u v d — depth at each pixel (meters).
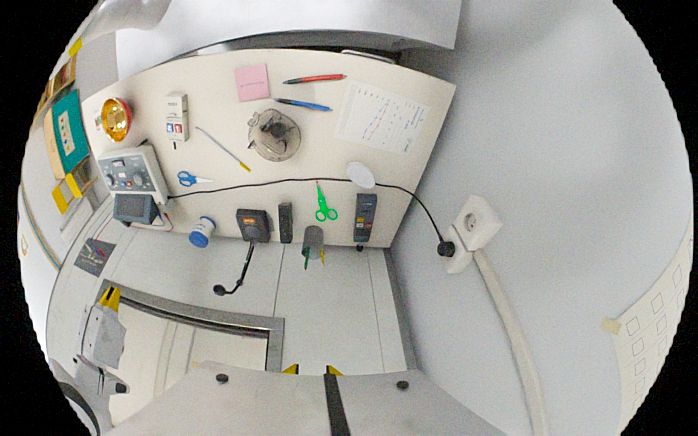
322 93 0.386
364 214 0.618
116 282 0.401
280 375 0.078
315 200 0.597
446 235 0.458
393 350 0.521
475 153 0.413
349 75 0.363
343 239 0.735
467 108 0.429
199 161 0.452
